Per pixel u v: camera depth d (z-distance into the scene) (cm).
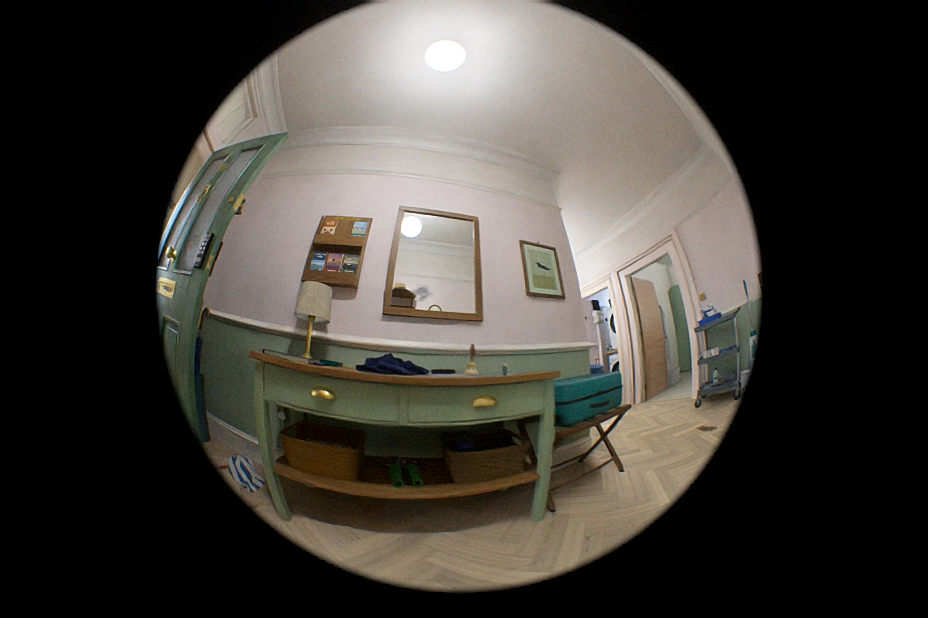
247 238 105.3
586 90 107.1
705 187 113.2
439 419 64.8
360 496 70.7
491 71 109.0
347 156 154.3
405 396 65.2
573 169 204.1
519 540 40.5
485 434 96.5
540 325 142.7
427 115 153.5
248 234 106.4
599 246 335.6
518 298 145.5
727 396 62.7
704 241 133.2
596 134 151.2
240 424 63.5
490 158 193.8
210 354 69.4
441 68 82.3
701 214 131.3
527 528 48.4
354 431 81.3
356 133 158.2
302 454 49.3
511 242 161.6
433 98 136.2
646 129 119.1
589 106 122.7
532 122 155.7
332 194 136.9
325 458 52.2
